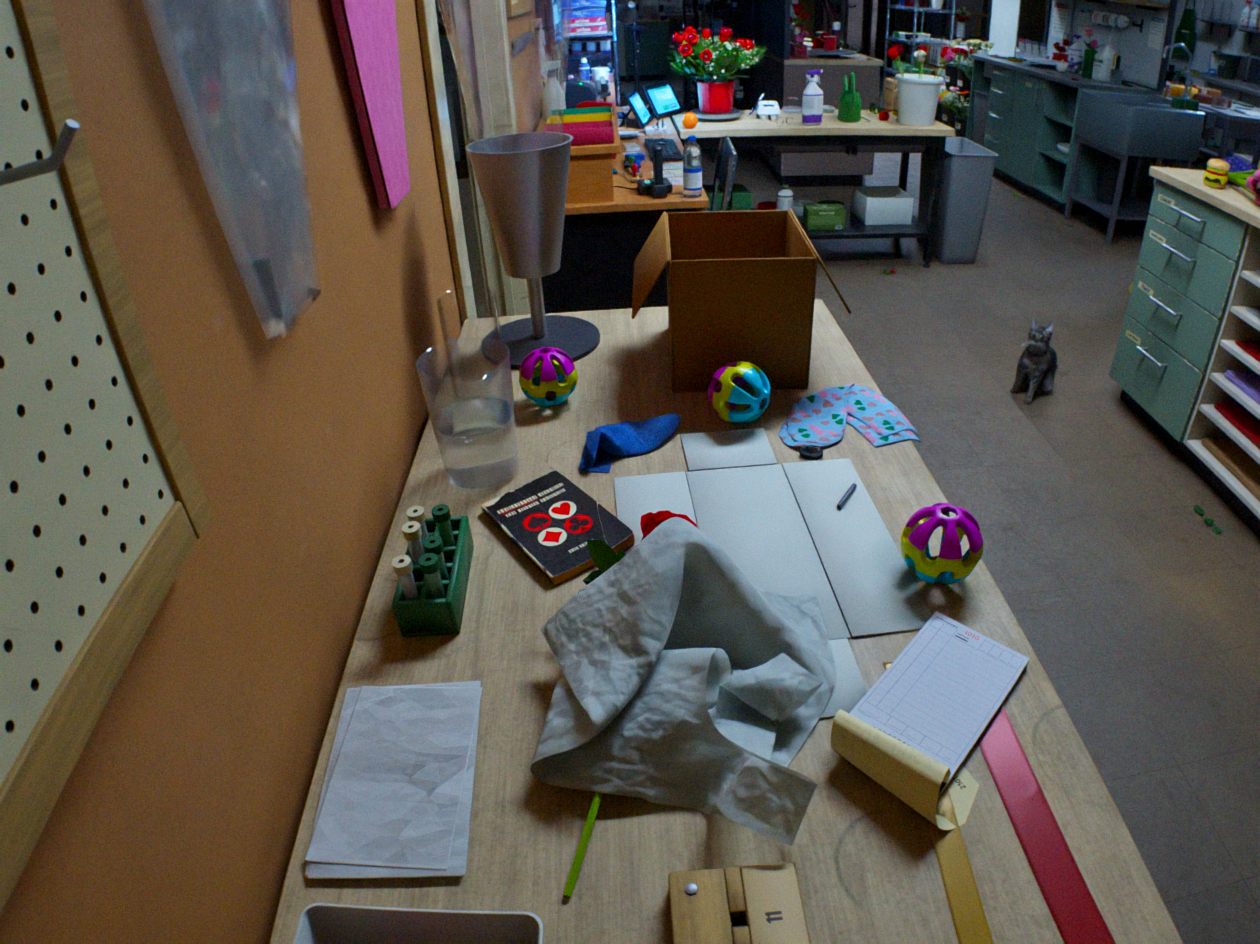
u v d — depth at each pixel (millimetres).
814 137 3728
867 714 640
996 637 718
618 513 902
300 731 645
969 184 3914
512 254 1171
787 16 4935
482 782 609
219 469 545
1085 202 4719
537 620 765
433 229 1271
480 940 489
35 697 299
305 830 567
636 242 2638
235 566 560
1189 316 2338
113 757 382
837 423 1046
